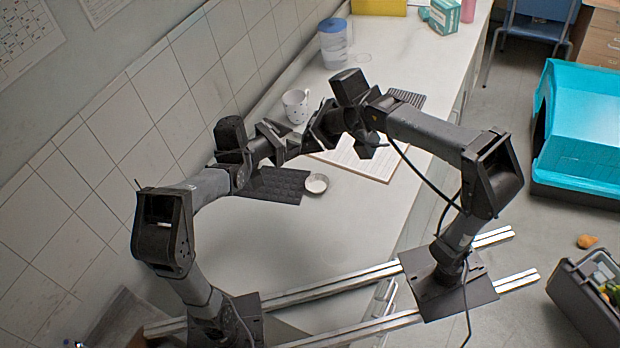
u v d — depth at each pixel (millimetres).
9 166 699
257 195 1196
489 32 3086
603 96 1651
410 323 881
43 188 774
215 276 1044
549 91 1834
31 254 782
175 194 609
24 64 669
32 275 795
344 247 1046
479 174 559
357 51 1603
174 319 947
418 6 1775
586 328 1408
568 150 1713
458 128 623
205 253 1094
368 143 834
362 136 860
